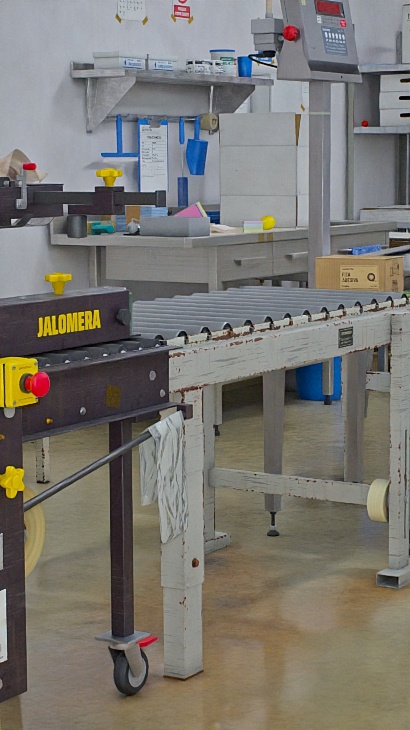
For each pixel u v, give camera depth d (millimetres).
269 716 3281
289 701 3371
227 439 6504
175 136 7408
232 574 4401
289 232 6920
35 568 4476
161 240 6359
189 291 7589
